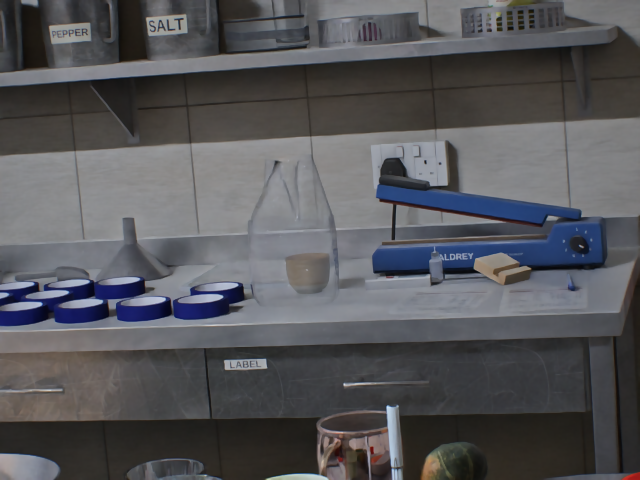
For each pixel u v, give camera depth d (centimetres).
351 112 322.9
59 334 276.7
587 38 286.1
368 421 175.9
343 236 324.9
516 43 289.2
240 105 328.0
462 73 316.5
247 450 339.3
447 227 319.6
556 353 260.2
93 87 314.0
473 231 318.5
